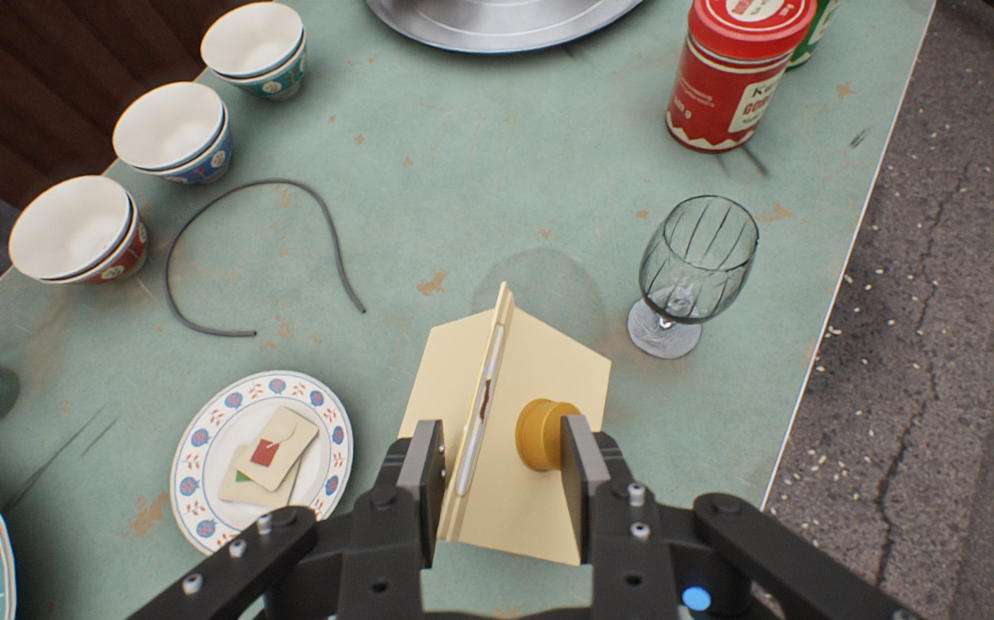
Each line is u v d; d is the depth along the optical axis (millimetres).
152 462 415
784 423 375
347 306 455
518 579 352
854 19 530
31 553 395
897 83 491
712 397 388
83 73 949
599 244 453
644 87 523
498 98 538
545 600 345
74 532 398
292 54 515
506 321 156
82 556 390
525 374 166
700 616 102
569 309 431
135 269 492
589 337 419
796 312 409
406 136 530
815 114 486
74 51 914
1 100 865
